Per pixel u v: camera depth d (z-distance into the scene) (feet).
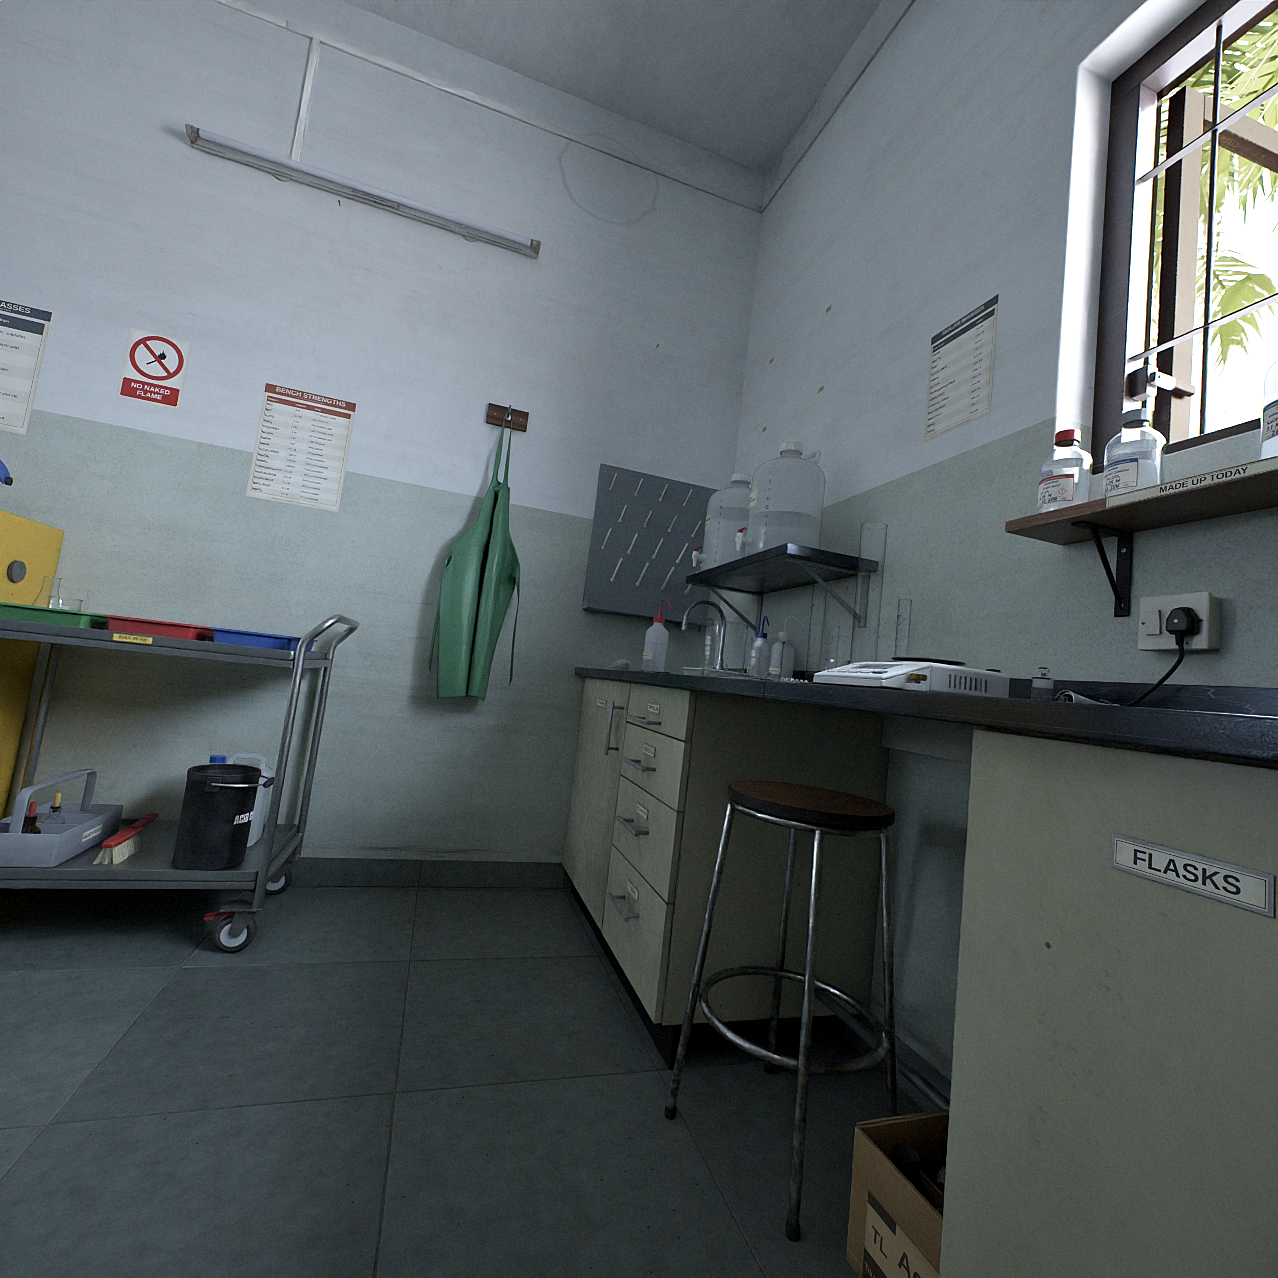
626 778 5.930
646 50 7.911
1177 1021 1.517
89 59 6.896
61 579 6.566
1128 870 1.660
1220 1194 1.400
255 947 5.598
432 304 7.899
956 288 5.261
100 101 6.906
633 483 8.569
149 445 6.872
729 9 7.329
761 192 9.516
